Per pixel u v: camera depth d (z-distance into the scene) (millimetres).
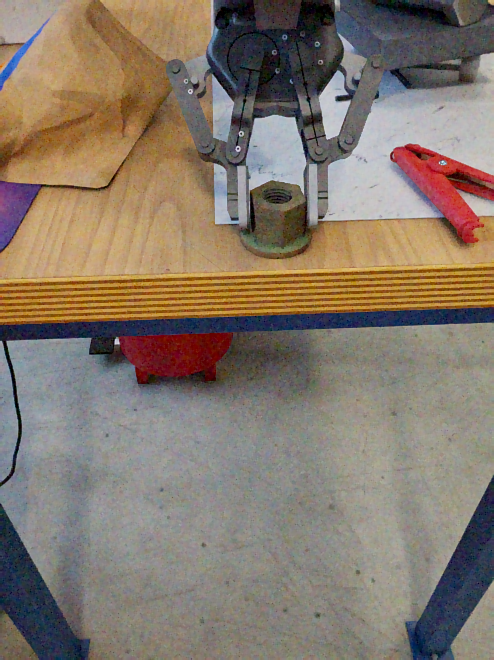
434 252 377
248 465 1312
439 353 1560
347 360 1543
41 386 1480
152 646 1043
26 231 395
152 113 496
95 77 446
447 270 370
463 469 1303
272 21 328
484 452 1335
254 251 374
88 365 1532
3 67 427
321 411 1421
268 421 1400
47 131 440
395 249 379
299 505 1241
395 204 416
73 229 396
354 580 1126
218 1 349
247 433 1375
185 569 1142
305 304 384
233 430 1381
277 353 1562
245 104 353
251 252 377
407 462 1316
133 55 472
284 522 1213
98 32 452
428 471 1300
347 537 1189
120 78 459
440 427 1386
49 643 901
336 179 441
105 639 1051
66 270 364
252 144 483
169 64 357
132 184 439
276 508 1236
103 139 477
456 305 391
